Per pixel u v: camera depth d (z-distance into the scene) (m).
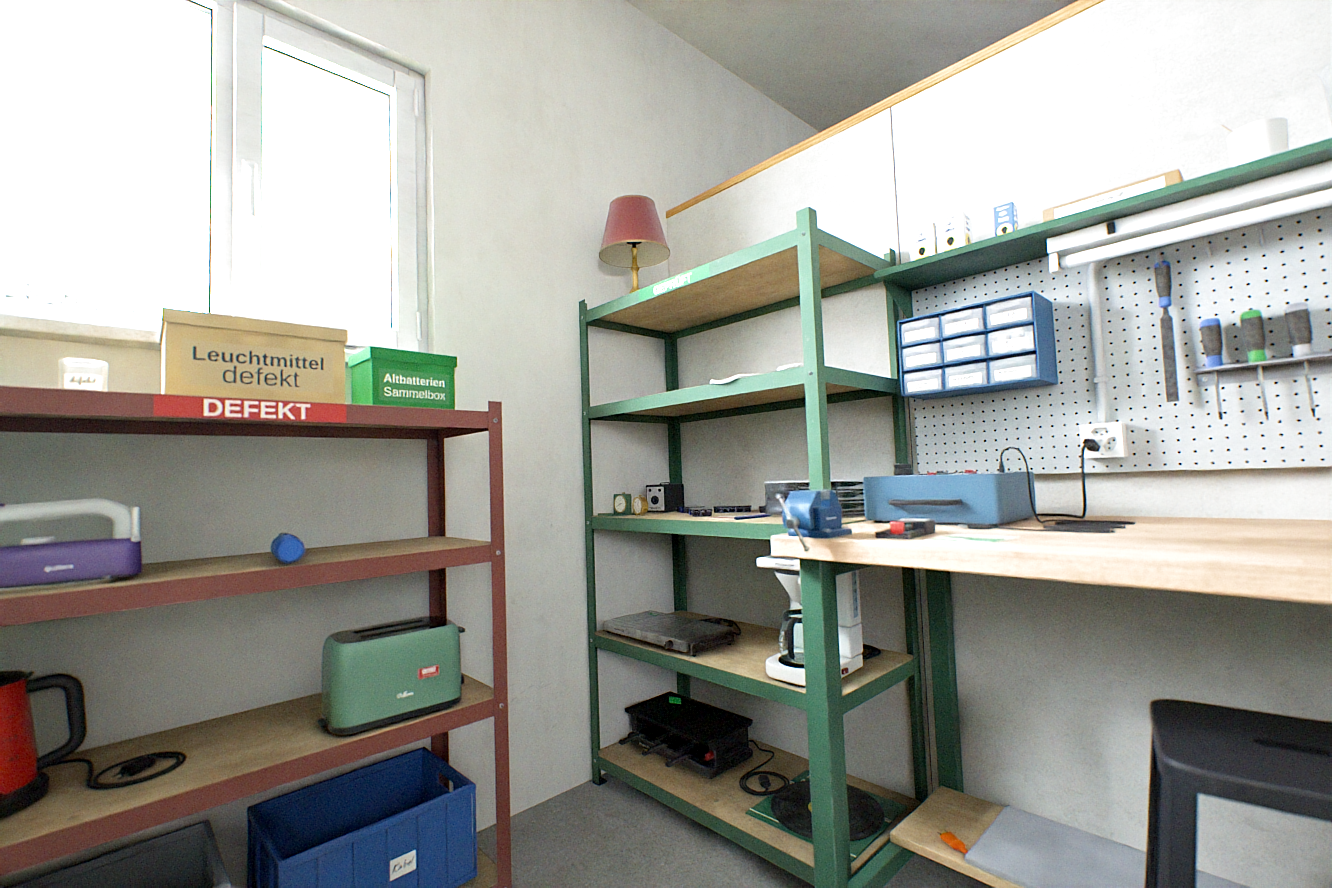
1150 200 1.141
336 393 1.271
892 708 1.741
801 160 1.995
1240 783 0.689
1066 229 1.267
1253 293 1.168
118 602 0.971
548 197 2.080
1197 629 1.259
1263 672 1.186
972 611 1.585
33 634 1.174
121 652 1.259
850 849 1.447
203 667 1.350
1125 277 1.316
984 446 1.522
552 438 2.025
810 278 1.418
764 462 2.091
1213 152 1.250
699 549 2.314
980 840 1.288
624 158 2.338
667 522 1.770
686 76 2.624
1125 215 1.206
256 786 1.080
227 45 1.499
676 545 2.360
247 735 1.236
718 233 2.263
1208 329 1.180
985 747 1.557
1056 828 1.321
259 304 1.490
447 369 1.492
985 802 1.458
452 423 1.377
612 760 1.959
